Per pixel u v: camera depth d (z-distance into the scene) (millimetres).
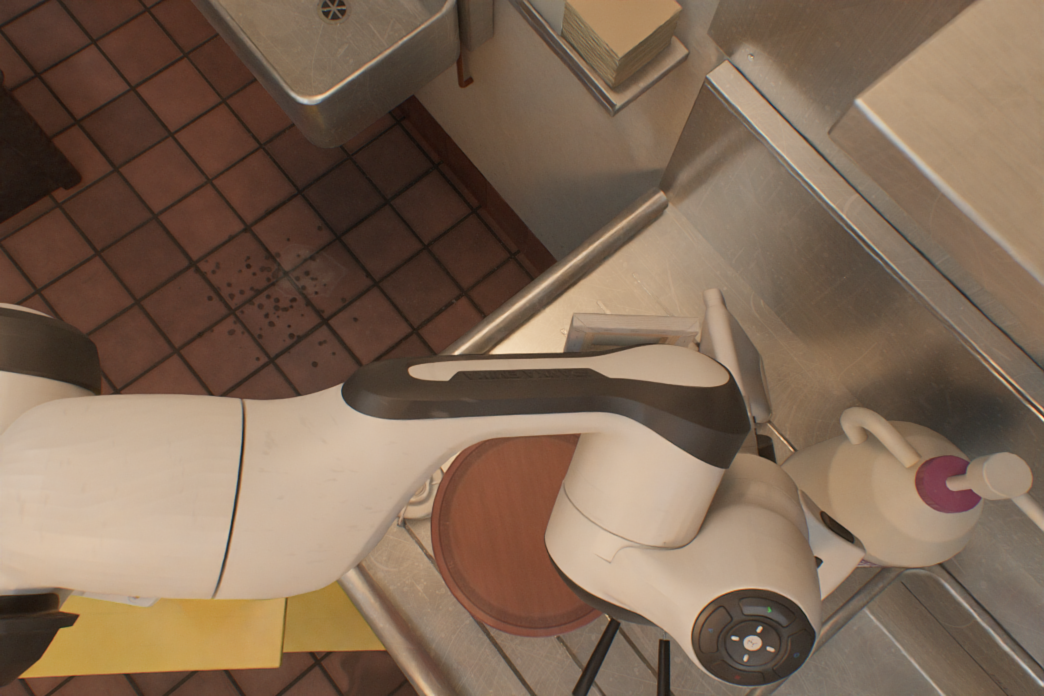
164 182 2098
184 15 2206
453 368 484
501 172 1837
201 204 2087
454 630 1033
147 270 2043
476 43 1372
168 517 413
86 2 2205
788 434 1102
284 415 458
